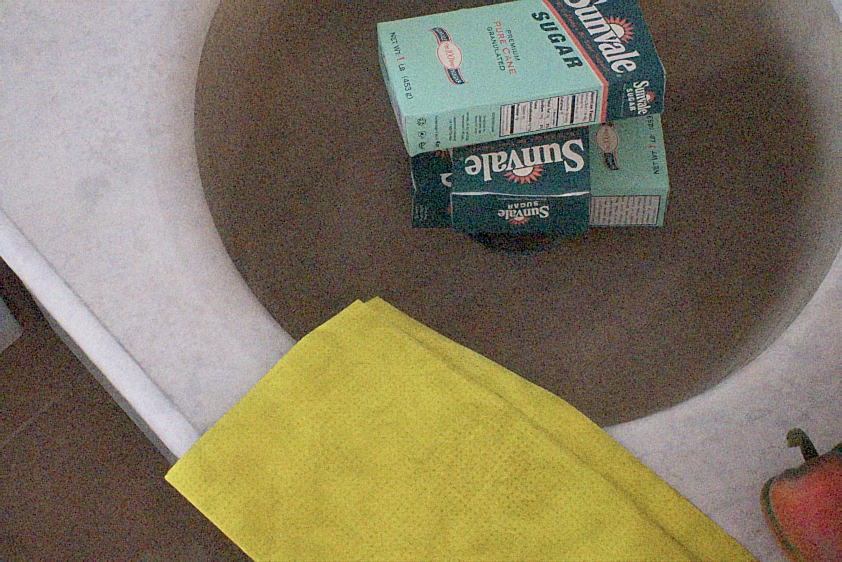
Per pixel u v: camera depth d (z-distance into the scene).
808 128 1.196
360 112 1.280
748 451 1.017
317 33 1.264
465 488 1.008
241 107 1.210
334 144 1.269
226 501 1.001
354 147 1.272
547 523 1.001
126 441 1.943
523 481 1.008
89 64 1.103
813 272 1.115
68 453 1.939
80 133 1.087
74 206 1.071
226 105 1.182
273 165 1.240
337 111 1.274
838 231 1.096
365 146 1.272
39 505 1.919
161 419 1.030
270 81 1.241
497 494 1.006
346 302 1.225
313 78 1.267
